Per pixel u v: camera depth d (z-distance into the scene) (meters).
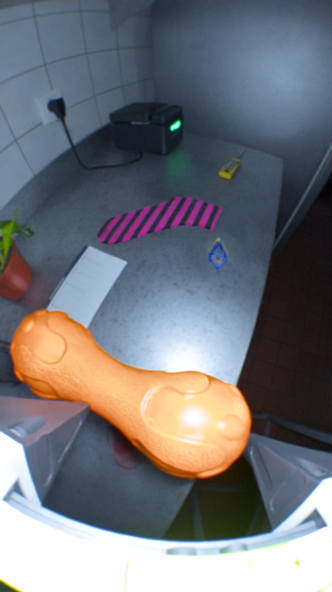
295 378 1.034
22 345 0.088
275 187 0.455
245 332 0.294
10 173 0.294
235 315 0.306
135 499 0.179
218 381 0.095
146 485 0.192
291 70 0.319
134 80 0.459
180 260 0.345
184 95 0.539
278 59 0.302
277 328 1.170
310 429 0.495
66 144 0.404
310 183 0.679
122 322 0.296
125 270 0.335
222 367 0.272
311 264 1.389
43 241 0.363
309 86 0.341
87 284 0.320
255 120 0.545
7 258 0.248
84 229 0.375
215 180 0.451
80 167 0.481
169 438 0.066
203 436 0.068
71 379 0.090
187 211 0.392
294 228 0.920
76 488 0.175
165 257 0.347
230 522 0.630
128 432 0.078
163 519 0.164
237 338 0.290
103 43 0.248
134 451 0.215
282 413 0.946
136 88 0.496
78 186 0.442
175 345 0.284
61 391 0.090
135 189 0.429
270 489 0.054
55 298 0.307
